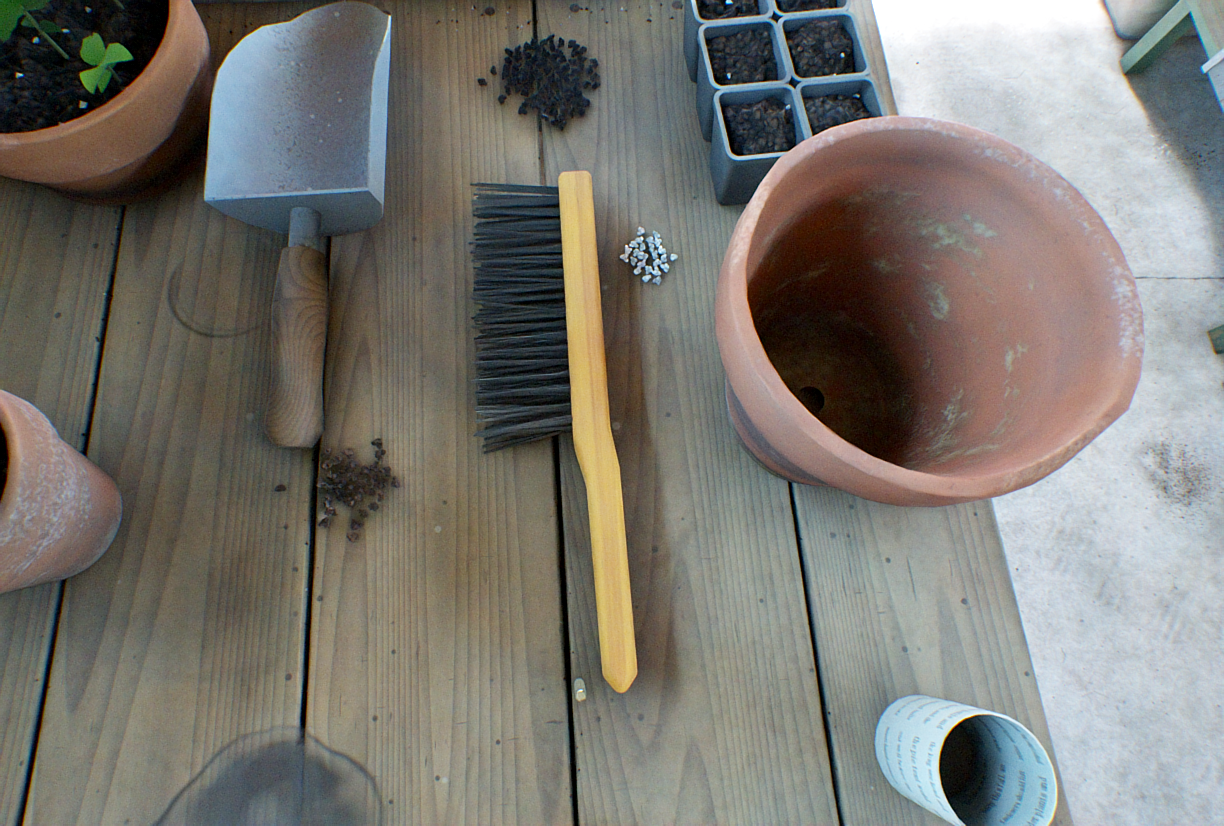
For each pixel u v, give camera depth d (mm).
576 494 354
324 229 385
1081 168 1466
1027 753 281
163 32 361
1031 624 1185
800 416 224
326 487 348
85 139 334
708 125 401
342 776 313
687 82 433
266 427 336
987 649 334
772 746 320
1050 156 1474
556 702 324
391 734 319
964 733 323
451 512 350
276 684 324
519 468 357
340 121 403
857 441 358
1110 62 1551
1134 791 1111
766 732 322
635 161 415
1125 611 1194
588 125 422
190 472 354
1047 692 1152
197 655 328
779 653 332
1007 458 243
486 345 349
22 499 262
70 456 307
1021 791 283
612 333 381
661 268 393
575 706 324
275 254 392
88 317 379
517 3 450
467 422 364
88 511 313
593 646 332
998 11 1591
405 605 336
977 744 312
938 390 324
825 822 311
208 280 387
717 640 334
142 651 328
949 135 259
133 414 363
